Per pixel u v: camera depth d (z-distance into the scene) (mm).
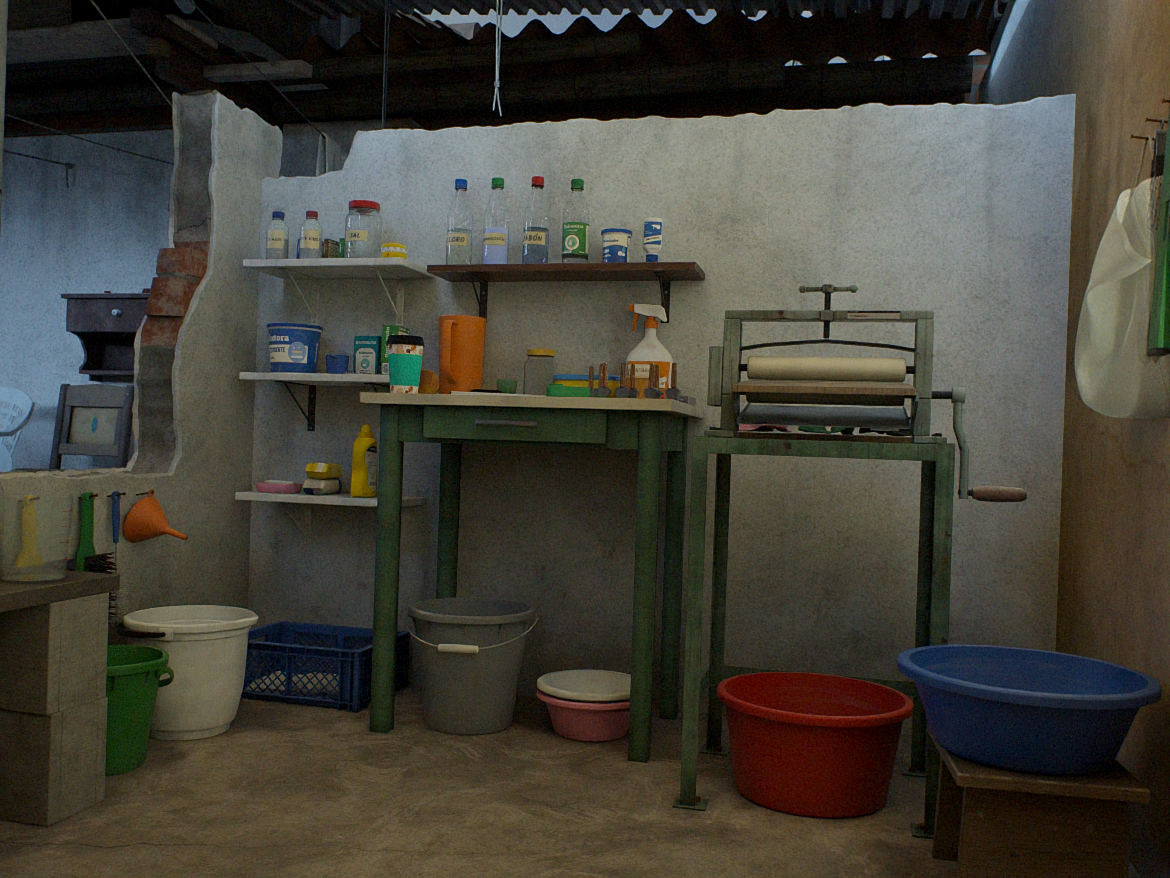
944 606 1819
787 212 2570
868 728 1875
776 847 1750
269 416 2931
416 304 2819
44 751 1731
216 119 2729
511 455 2748
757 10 4272
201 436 2709
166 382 2619
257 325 2942
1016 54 3355
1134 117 1882
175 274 2648
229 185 2791
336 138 4990
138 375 2643
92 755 1828
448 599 2572
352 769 2083
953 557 2467
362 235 2697
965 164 2465
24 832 1702
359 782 2006
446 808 1881
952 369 2470
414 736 2330
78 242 5359
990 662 1772
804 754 1877
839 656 2533
